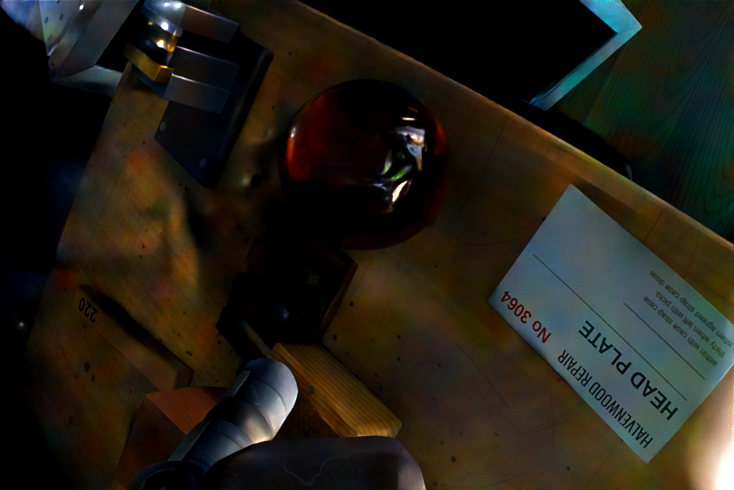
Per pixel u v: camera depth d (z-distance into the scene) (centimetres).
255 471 5.6
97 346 64.7
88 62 84.0
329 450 6.1
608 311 34.7
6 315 287.7
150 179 61.4
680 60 120.7
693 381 31.5
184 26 48.2
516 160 39.0
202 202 56.2
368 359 44.1
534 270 37.6
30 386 73.9
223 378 52.5
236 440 18.1
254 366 21.0
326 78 48.9
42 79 243.8
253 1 55.1
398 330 42.9
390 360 43.1
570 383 35.6
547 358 36.5
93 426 64.2
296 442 7.3
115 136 66.3
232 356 52.1
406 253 43.1
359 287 45.2
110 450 62.0
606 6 115.1
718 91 115.8
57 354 70.0
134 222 62.4
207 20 49.1
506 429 37.7
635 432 33.0
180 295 56.9
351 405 40.9
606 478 33.8
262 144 52.4
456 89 42.0
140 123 63.6
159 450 35.1
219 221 54.6
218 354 53.2
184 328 56.1
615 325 34.4
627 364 33.8
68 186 218.5
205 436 17.9
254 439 18.8
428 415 40.9
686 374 31.8
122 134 65.5
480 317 39.5
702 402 31.2
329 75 48.8
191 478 16.4
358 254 45.5
